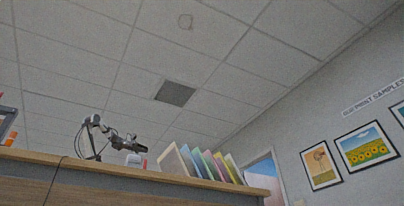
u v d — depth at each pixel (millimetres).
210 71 3133
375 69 2461
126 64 3005
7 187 1104
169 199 1309
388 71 2340
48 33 2616
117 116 3956
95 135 4455
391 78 2297
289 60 2980
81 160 929
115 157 5266
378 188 2131
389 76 2319
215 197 1155
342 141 2547
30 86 3318
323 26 2597
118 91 3431
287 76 3216
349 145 2466
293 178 2997
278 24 2568
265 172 4553
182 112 3890
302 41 2758
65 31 2599
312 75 3201
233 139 4498
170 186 1079
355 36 2712
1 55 2859
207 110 3855
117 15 2452
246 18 2490
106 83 3292
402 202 1949
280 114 3542
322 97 2954
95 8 2385
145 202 1352
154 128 4286
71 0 2314
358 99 2532
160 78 3227
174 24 2548
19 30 2579
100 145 4790
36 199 1270
